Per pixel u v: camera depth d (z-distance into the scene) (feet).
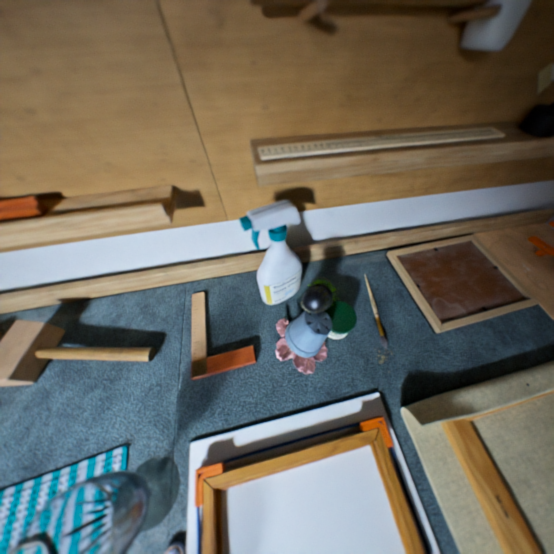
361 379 1.376
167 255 1.651
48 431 1.179
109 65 0.728
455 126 1.184
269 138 1.040
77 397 1.277
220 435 1.179
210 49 0.752
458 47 0.904
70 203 1.028
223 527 0.983
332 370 1.403
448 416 1.154
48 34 0.642
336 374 1.389
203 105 0.883
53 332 1.410
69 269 1.541
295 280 1.512
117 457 1.119
